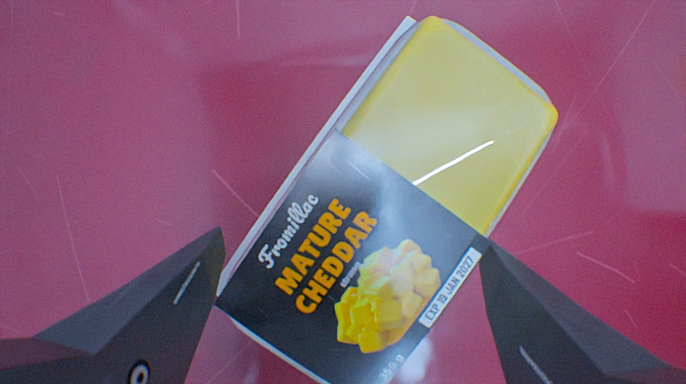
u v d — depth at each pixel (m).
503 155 0.100
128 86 0.255
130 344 0.064
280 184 0.255
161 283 0.076
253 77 0.254
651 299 0.251
